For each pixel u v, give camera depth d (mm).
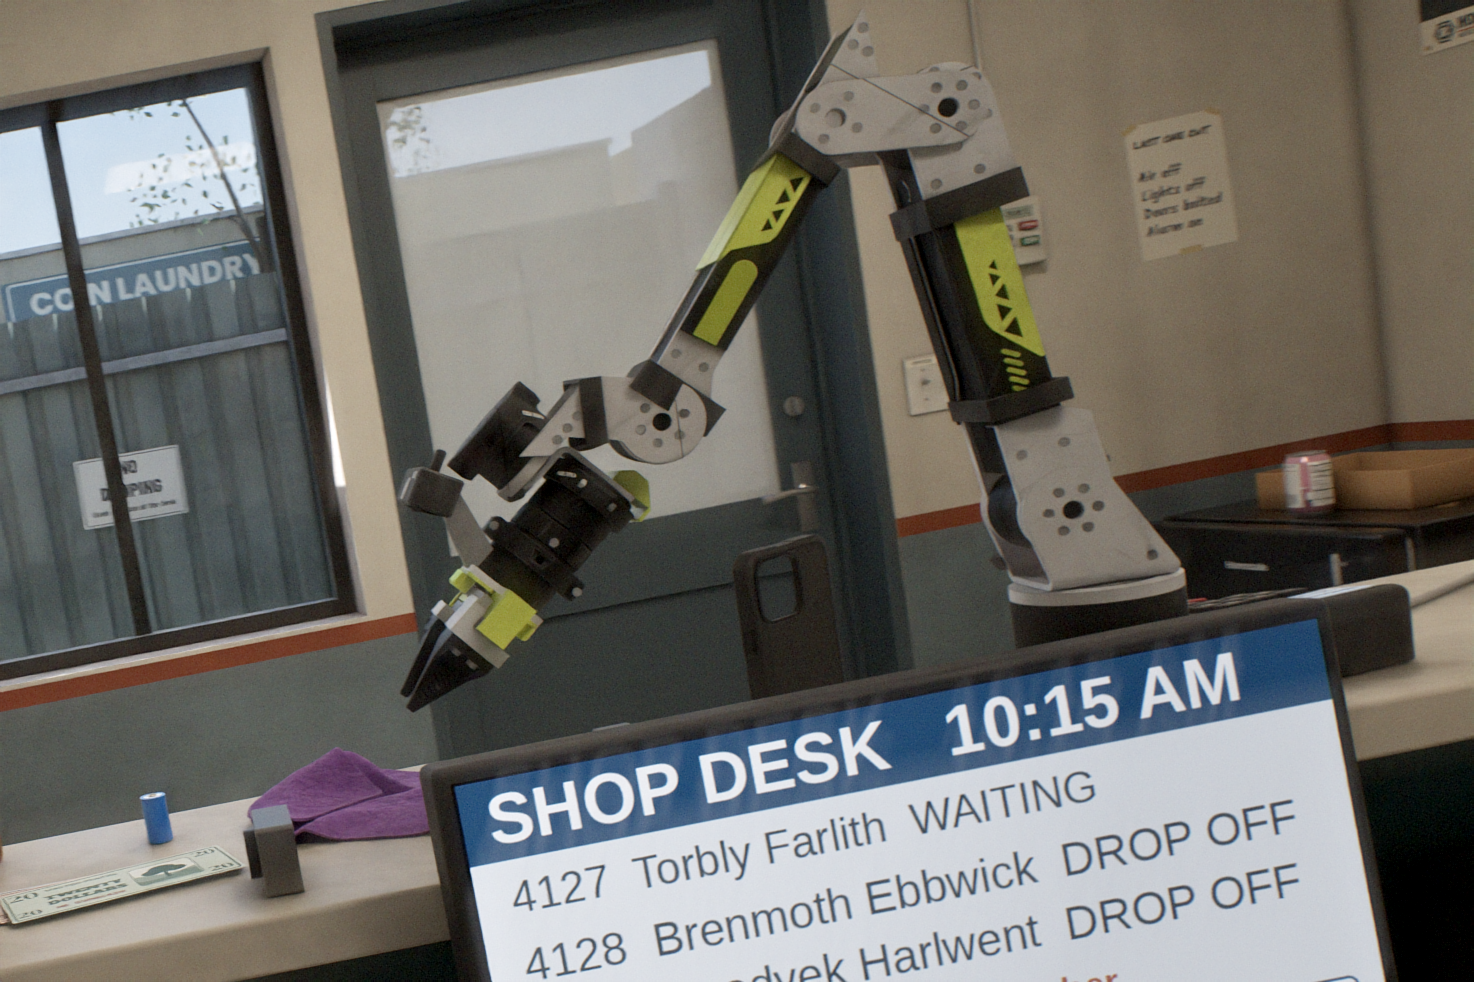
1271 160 2965
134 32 2873
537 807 775
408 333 3104
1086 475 912
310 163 2907
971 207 900
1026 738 778
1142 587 903
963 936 778
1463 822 1104
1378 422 3022
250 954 853
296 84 2892
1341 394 3014
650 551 3164
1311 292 2992
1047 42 2929
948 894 778
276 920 852
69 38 2870
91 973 851
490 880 775
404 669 3009
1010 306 907
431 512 968
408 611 2998
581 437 968
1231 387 3006
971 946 778
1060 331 2984
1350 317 3000
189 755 3012
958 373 962
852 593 3156
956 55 2926
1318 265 2988
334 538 3082
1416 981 1114
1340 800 780
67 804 3014
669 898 776
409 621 3000
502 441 982
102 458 3078
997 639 3041
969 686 777
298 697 3008
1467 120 2750
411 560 2991
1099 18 2927
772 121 3085
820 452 3155
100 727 3001
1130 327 2988
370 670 3007
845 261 2960
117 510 3089
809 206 923
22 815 3013
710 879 776
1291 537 2587
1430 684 870
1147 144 2953
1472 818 1103
